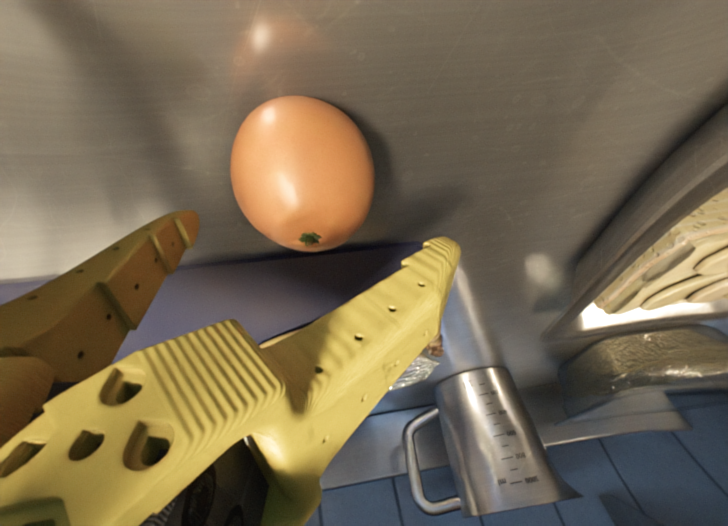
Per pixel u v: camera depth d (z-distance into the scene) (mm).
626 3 132
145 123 134
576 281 266
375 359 69
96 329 88
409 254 225
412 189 184
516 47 135
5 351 72
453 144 166
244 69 125
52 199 153
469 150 171
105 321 91
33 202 153
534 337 396
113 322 93
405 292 81
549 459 410
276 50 122
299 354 68
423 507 421
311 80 132
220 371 52
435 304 80
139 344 256
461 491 413
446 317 316
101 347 90
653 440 577
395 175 175
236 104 134
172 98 128
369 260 223
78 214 161
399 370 80
